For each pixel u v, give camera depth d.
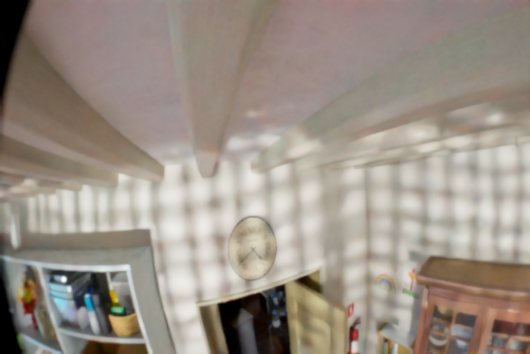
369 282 1.771
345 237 1.611
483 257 0.747
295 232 1.332
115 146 0.292
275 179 1.262
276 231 1.251
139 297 0.517
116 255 0.541
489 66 0.117
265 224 1.187
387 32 0.196
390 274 1.530
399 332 1.330
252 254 1.129
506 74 0.098
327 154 0.974
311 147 0.543
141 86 0.208
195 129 0.255
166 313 0.799
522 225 0.472
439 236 1.100
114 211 0.658
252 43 0.125
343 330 1.014
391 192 1.524
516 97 0.189
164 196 0.860
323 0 0.156
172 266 0.860
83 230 0.493
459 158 0.937
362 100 0.341
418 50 0.215
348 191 1.649
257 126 0.552
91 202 0.550
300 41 0.223
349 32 0.206
